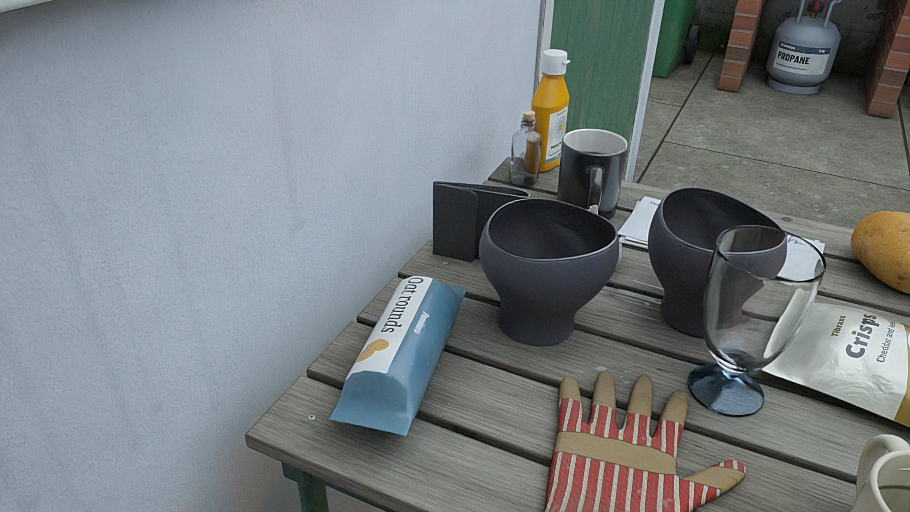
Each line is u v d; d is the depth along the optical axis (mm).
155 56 447
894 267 706
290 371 699
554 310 607
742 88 3419
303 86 597
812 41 3196
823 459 536
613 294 718
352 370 537
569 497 491
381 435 551
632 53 1824
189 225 516
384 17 685
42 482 453
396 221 827
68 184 414
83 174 422
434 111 843
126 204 458
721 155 2733
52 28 379
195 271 535
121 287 472
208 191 525
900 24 2909
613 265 599
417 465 526
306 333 708
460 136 935
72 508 482
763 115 3112
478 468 525
